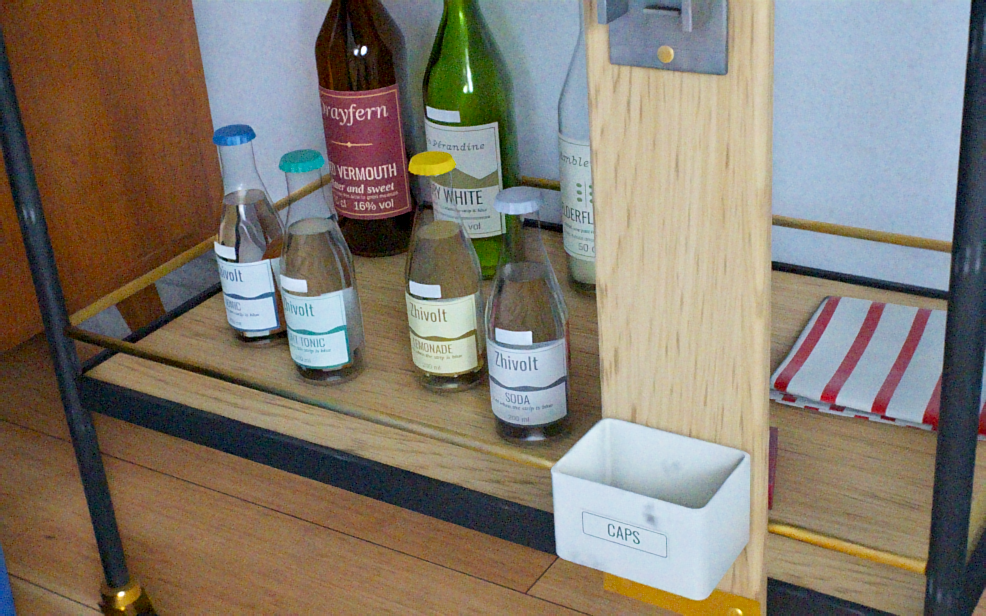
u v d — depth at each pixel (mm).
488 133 1107
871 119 1128
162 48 1441
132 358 1089
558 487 721
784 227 1212
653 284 713
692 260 694
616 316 734
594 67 678
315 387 1025
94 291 1422
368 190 1191
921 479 861
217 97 1523
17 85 1296
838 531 821
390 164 1185
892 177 1139
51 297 1028
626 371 746
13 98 966
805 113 1157
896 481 862
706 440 736
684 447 741
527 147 1325
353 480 930
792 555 804
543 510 856
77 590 1308
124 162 1425
